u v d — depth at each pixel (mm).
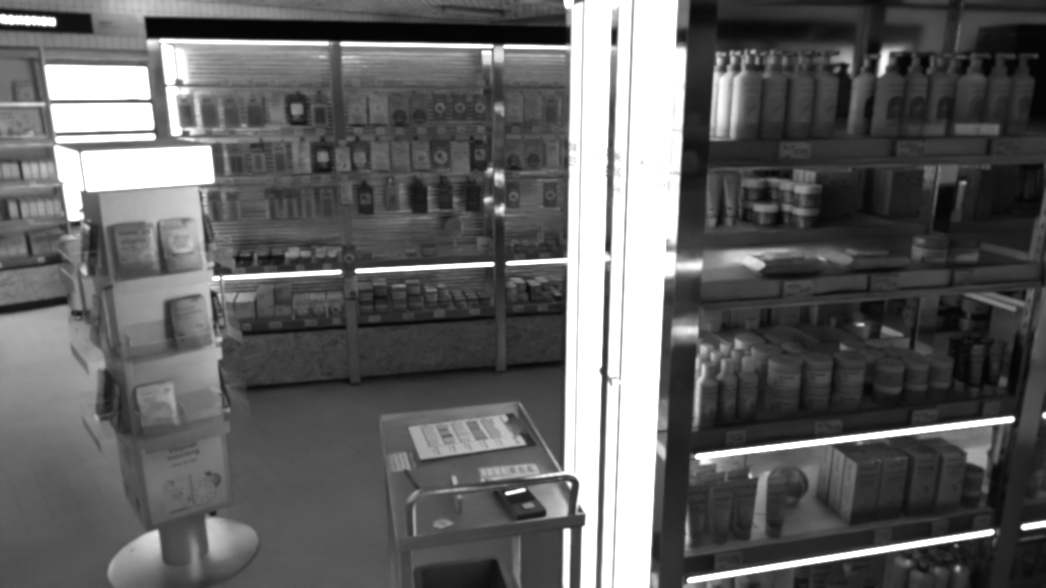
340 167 4417
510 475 1926
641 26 1724
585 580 2427
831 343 2170
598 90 2029
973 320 2340
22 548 3068
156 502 2751
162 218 2574
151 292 2598
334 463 3775
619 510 2069
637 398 1888
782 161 1536
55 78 6448
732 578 1926
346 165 4422
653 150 1700
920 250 1749
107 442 3993
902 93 1596
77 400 4532
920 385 1800
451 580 2362
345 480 3610
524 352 5007
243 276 4459
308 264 4544
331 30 4237
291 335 4611
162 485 2753
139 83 6860
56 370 5015
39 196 6449
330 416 4319
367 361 4766
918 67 1608
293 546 3087
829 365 1738
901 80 1585
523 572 2924
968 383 1854
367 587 2833
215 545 3073
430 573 2341
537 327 4984
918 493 1899
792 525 1873
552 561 2993
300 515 3312
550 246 4896
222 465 2883
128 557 2992
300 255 4562
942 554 1994
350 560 2996
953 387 1918
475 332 4890
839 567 2001
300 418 4291
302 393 4645
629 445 1963
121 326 2559
